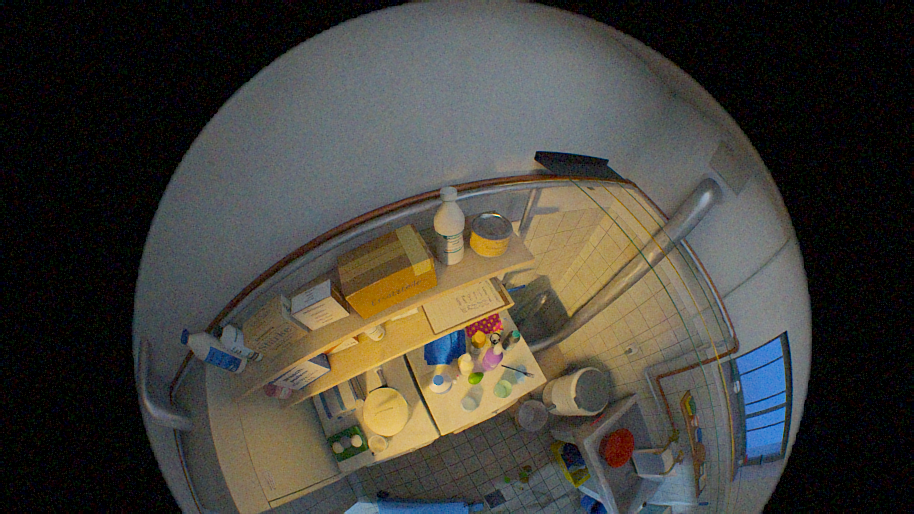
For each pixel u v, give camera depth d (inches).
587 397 49.96
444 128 12.31
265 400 22.77
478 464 68.60
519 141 15.87
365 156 11.77
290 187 9.93
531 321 83.36
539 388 74.61
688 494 25.95
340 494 52.21
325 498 43.67
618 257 38.99
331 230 15.32
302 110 4.66
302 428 29.72
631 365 47.11
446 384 32.71
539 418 70.85
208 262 7.75
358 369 27.94
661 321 33.96
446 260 20.61
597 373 52.41
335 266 20.90
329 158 10.06
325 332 18.18
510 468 68.46
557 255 46.02
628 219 31.49
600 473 39.55
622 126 13.87
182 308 6.59
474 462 68.79
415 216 20.84
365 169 12.93
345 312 18.23
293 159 7.99
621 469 49.61
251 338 12.58
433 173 16.66
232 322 15.32
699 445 24.19
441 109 10.32
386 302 18.42
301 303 14.87
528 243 36.30
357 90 5.71
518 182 21.83
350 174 12.57
